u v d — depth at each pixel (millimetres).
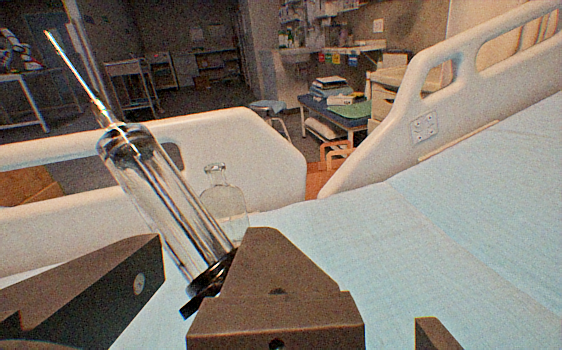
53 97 7135
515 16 683
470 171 615
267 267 92
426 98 718
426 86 1066
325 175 1317
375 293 403
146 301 118
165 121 554
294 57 3063
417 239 492
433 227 520
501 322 345
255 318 55
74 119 5224
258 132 607
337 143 1391
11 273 571
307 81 3804
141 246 117
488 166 608
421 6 1648
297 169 671
